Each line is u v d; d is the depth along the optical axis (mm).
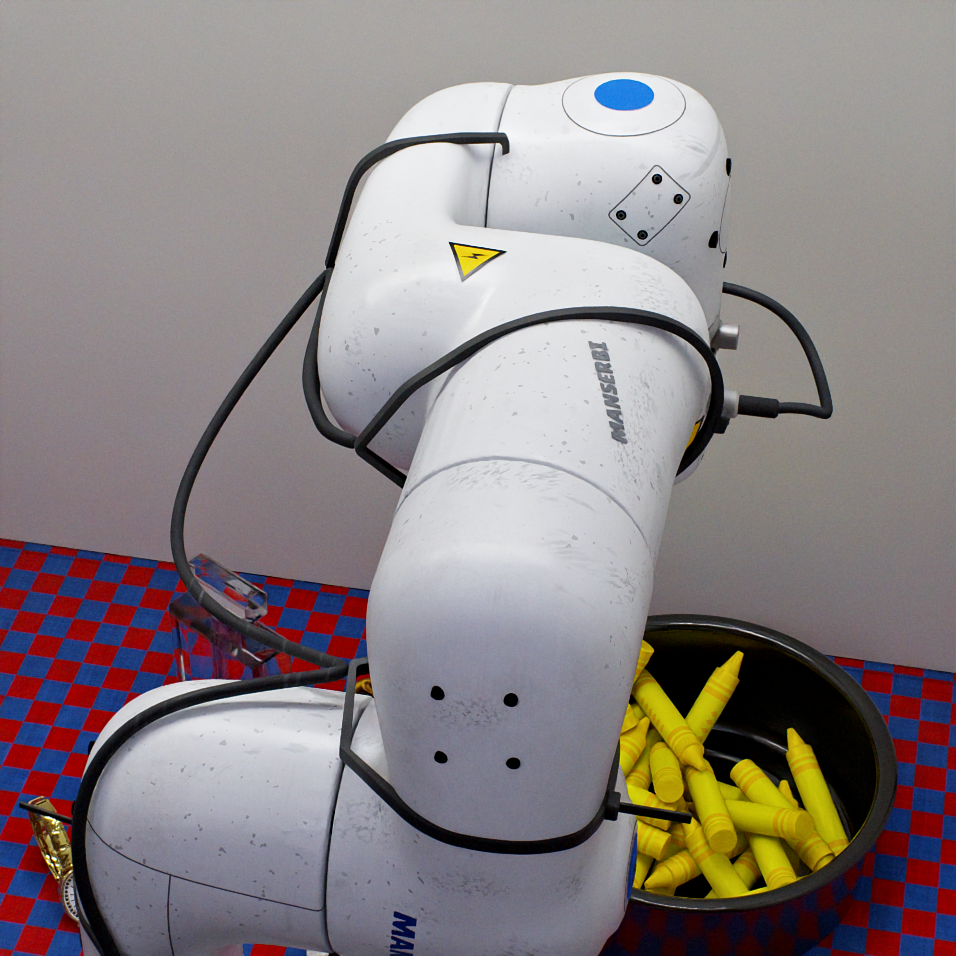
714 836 1255
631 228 786
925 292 1262
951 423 1315
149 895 698
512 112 802
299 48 1245
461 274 724
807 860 1276
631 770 1334
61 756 1390
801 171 1230
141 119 1297
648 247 790
